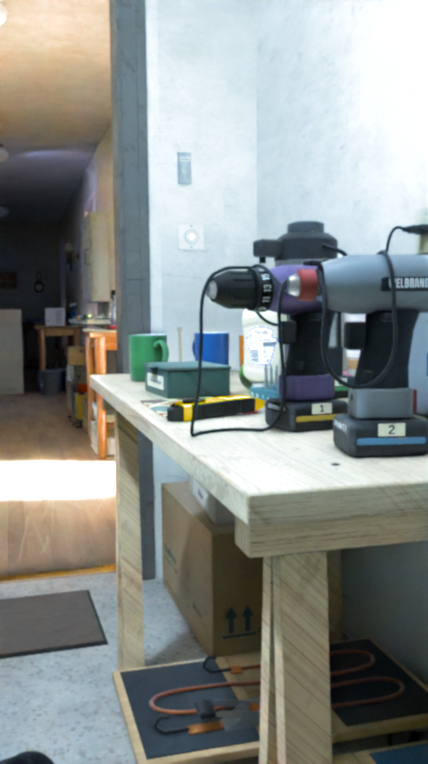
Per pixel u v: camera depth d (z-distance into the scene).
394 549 1.683
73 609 2.257
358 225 1.803
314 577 0.663
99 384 1.539
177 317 2.488
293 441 0.812
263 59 2.418
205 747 1.295
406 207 1.583
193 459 0.749
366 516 0.673
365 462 0.695
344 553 1.942
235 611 1.918
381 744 1.553
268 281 0.850
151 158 2.422
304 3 2.078
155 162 2.427
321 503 0.597
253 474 0.648
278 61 2.288
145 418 1.016
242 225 2.520
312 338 0.885
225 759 1.287
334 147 1.919
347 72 1.833
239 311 2.543
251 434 0.861
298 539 0.658
